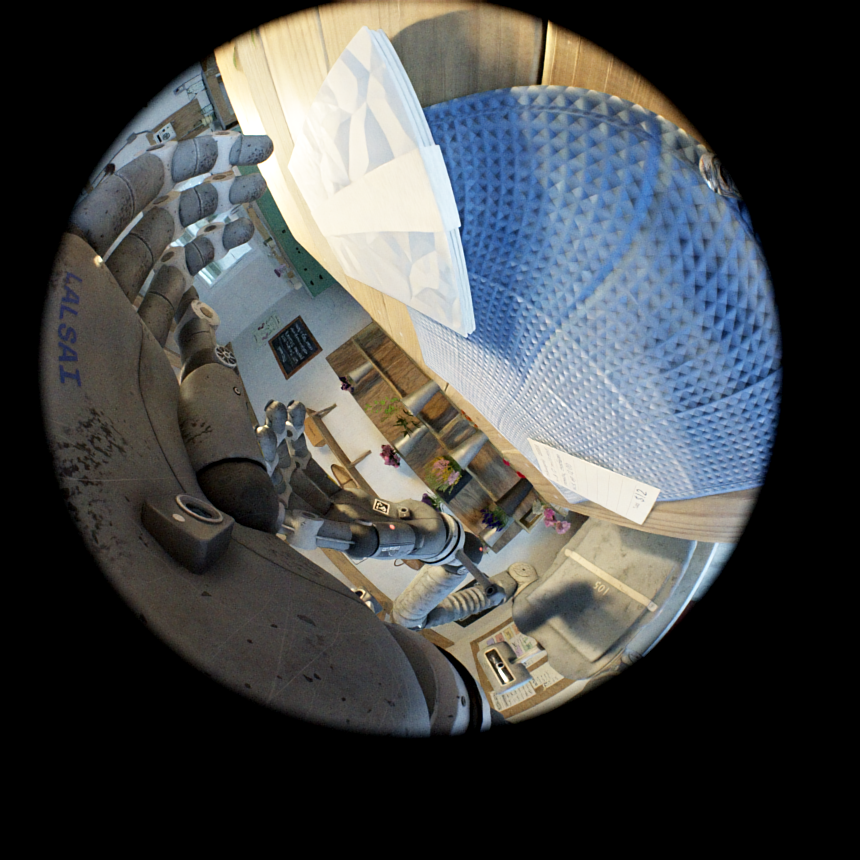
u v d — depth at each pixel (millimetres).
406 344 354
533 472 248
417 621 255
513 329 121
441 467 1455
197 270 90
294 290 3035
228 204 84
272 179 300
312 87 52
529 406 159
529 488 1358
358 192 117
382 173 86
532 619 259
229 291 2206
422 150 59
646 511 70
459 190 78
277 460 163
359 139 73
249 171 1014
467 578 1476
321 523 137
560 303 80
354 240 189
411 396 1704
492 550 1586
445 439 2094
